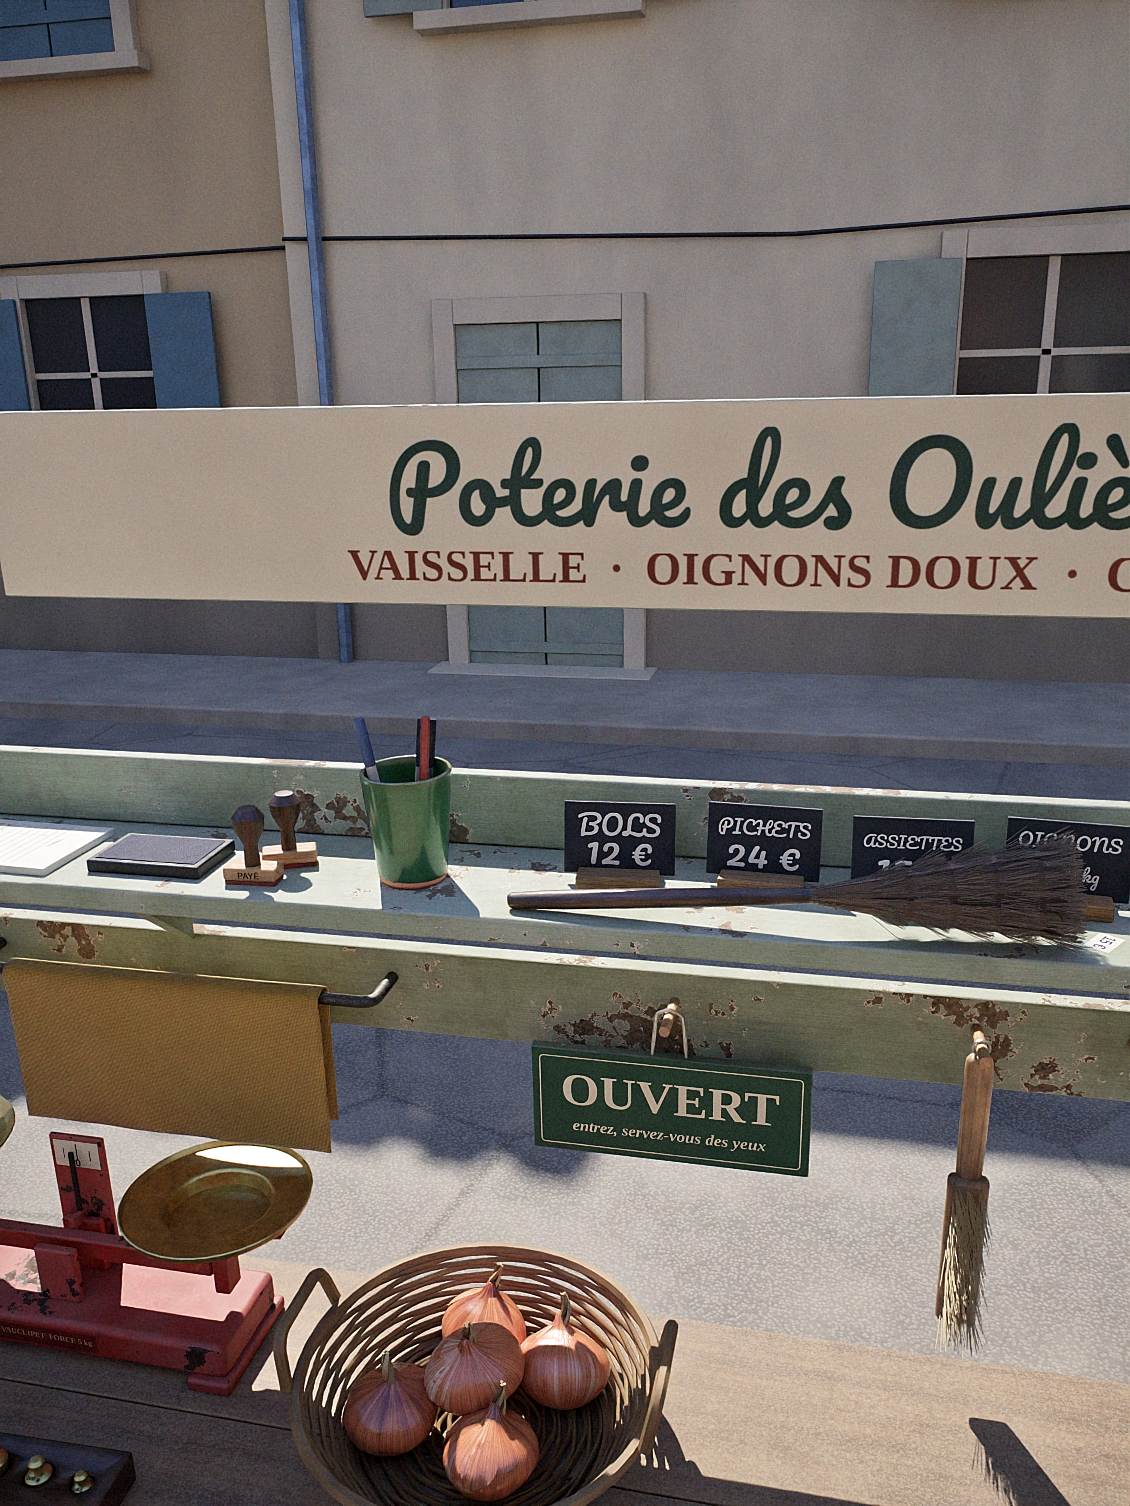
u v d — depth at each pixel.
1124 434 0.905
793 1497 1.027
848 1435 1.086
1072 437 0.913
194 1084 1.199
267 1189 1.180
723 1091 1.098
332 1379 1.109
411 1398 1.055
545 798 1.095
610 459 0.993
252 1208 1.164
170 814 1.187
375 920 0.993
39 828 1.171
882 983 1.092
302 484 1.057
